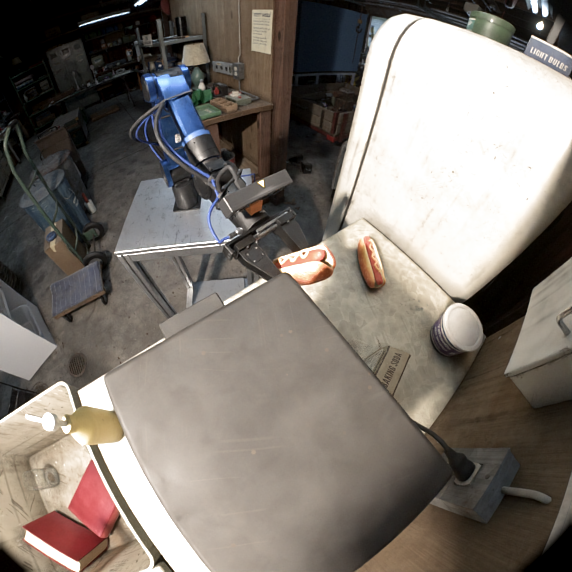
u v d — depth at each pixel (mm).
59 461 522
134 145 2771
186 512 111
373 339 519
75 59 3210
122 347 1340
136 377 162
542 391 173
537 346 191
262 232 407
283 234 423
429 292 592
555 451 113
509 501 115
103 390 425
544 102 210
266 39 1030
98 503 442
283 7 816
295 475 131
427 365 483
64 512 418
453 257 558
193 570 237
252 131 1706
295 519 113
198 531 104
